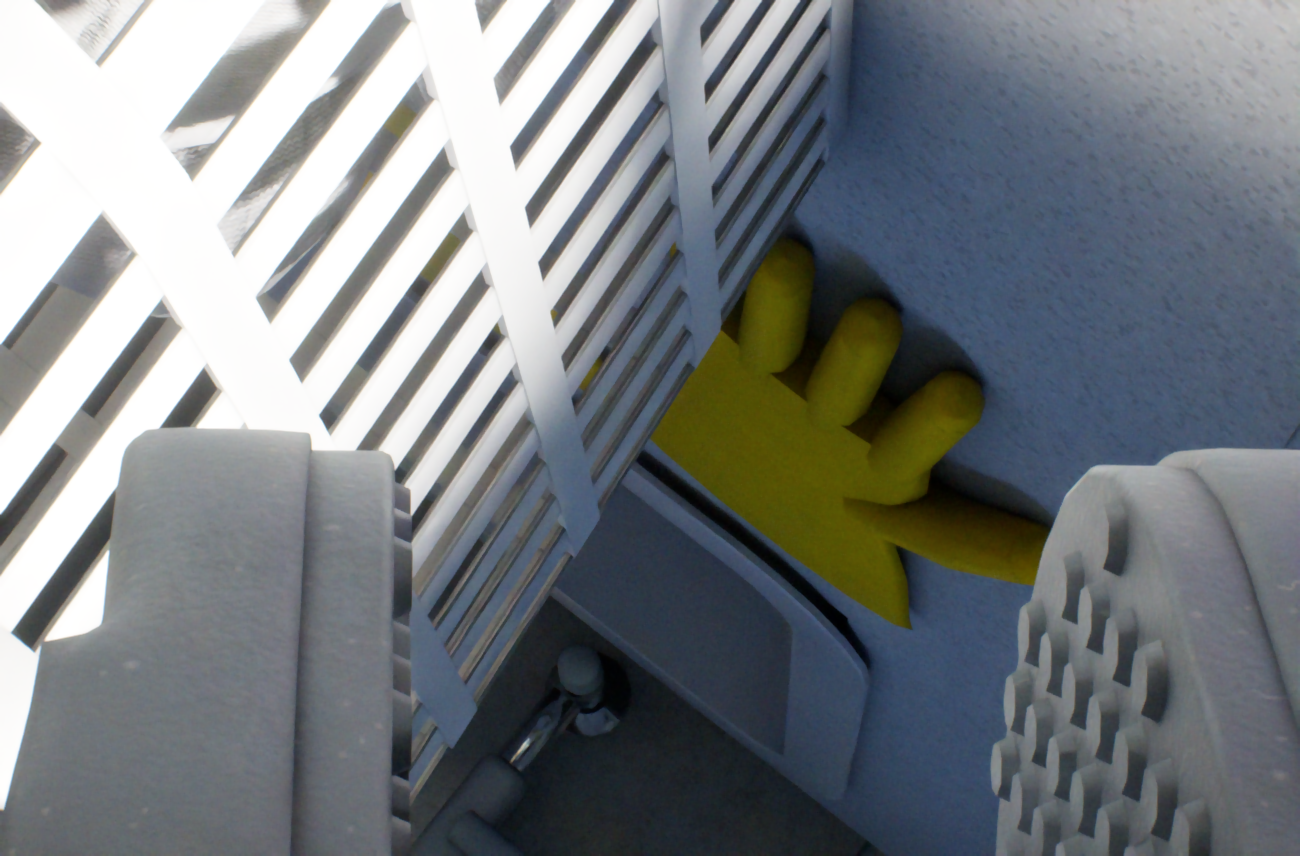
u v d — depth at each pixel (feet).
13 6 1.016
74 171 1.045
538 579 2.063
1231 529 0.381
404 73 1.251
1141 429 2.325
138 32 1.050
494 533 1.882
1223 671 0.358
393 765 0.349
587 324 2.297
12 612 1.178
